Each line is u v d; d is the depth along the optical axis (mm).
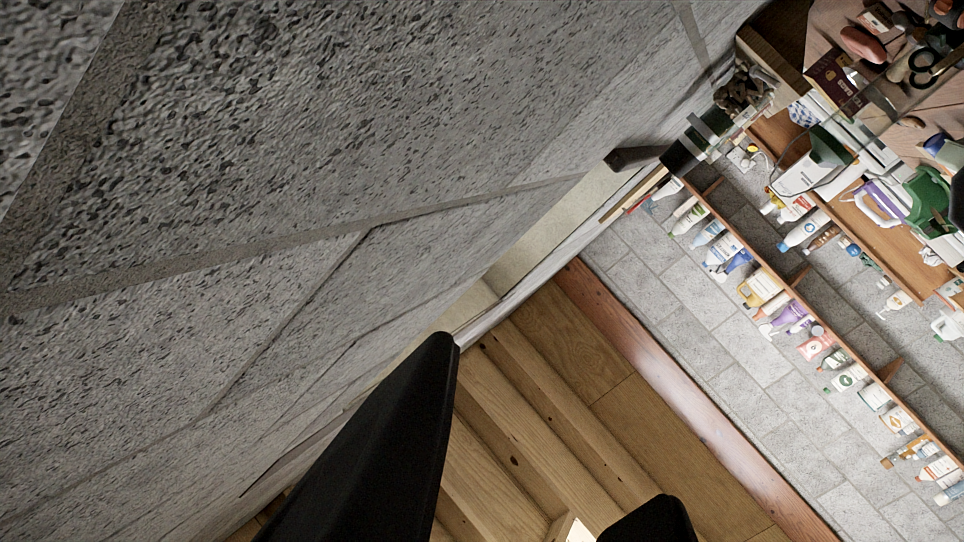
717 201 3622
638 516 77
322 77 214
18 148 145
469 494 2757
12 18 119
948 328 3182
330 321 518
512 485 3009
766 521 3824
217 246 261
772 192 3185
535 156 582
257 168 232
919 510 3510
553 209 2024
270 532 60
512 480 3036
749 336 3684
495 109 378
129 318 255
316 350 573
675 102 1029
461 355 3496
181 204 215
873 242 3234
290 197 273
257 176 237
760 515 3831
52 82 137
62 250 189
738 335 3706
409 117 295
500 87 352
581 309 3993
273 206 268
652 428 3987
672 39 589
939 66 744
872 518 3606
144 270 236
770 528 3822
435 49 257
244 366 448
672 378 3855
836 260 3449
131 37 145
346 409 1285
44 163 157
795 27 874
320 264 377
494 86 344
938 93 1113
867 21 1031
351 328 607
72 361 250
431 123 321
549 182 769
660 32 529
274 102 206
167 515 730
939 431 3408
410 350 1580
